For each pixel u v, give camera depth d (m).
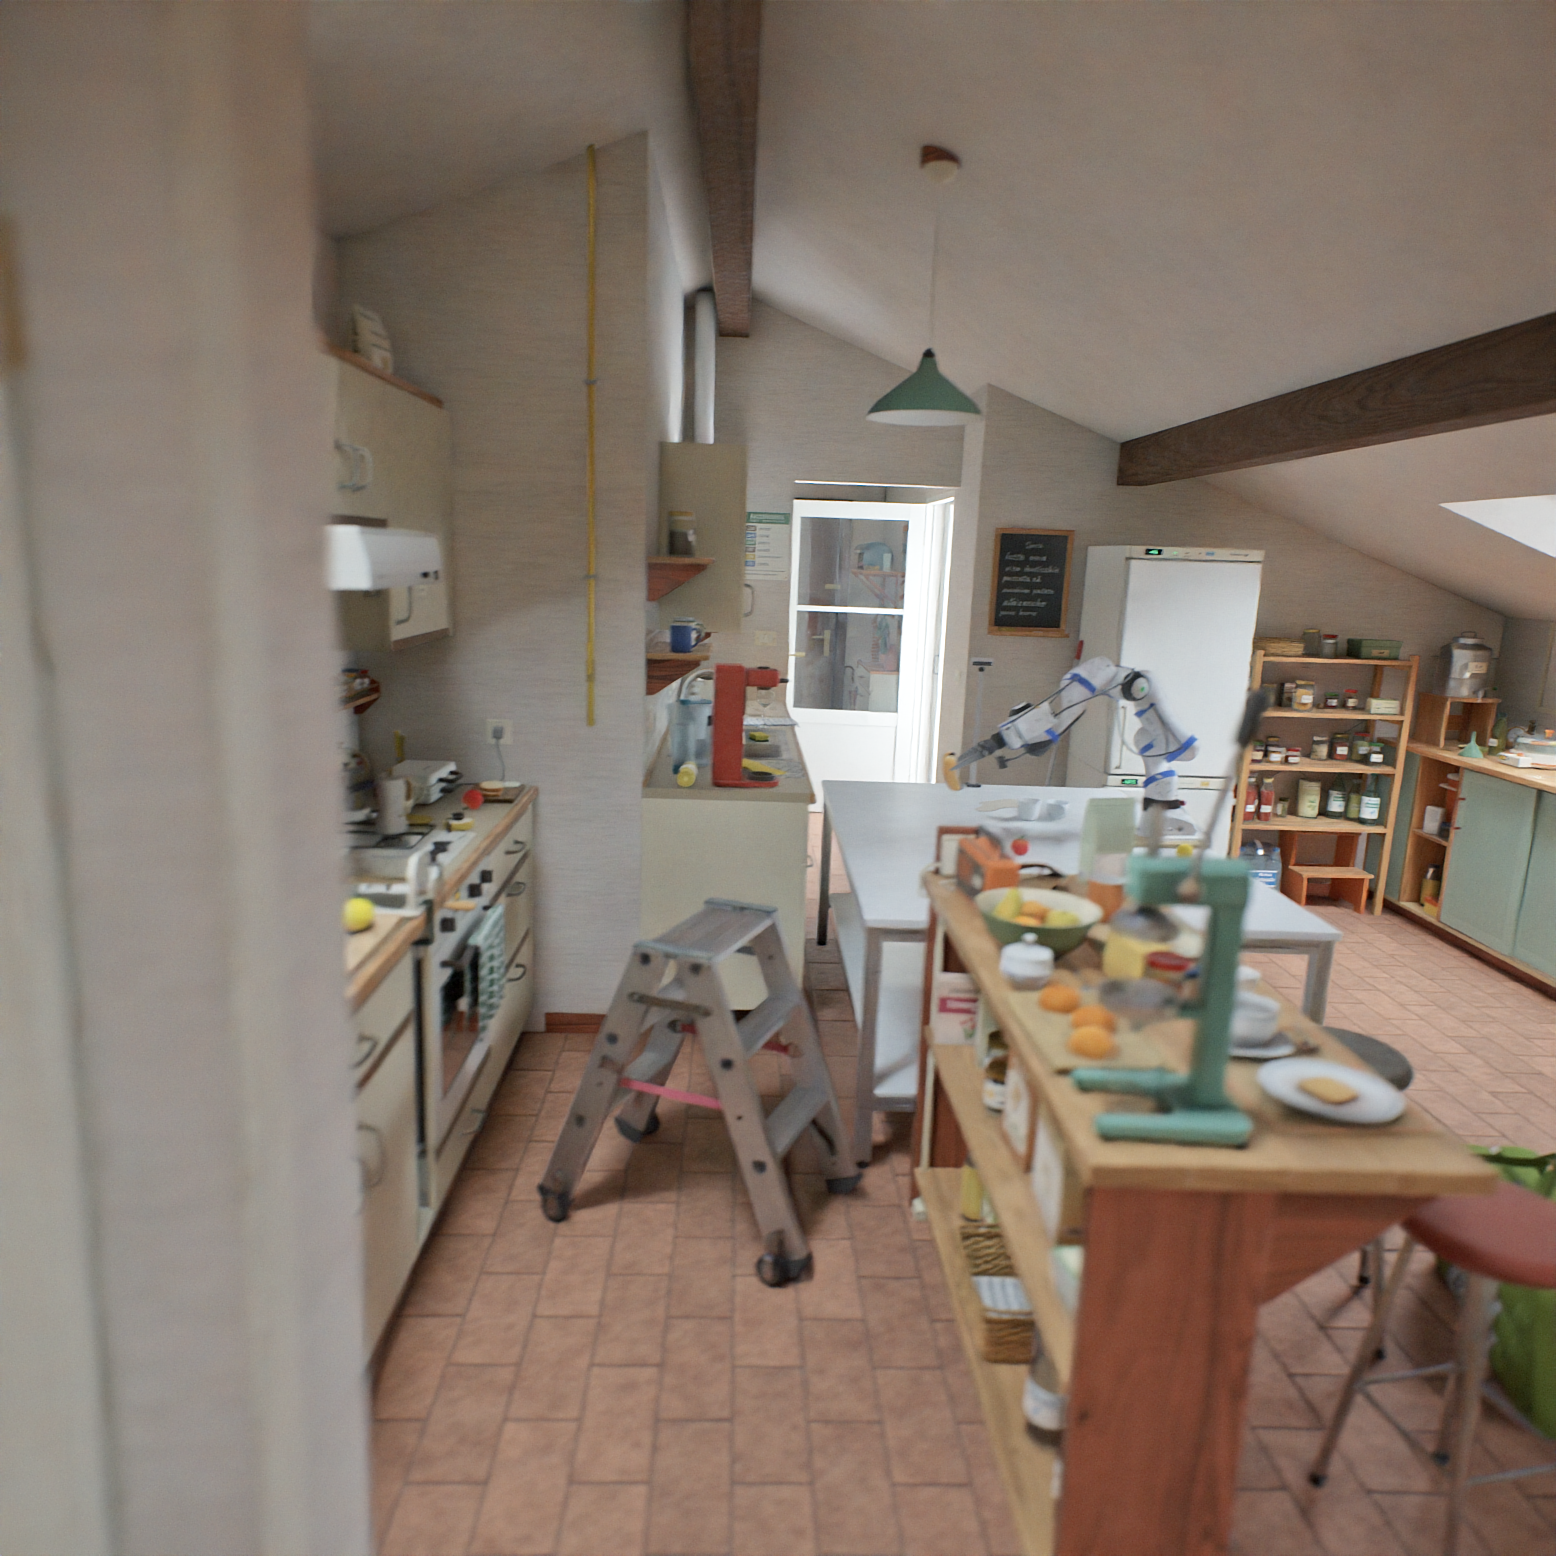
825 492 9.152
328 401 2.504
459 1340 2.418
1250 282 3.109
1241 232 2.846
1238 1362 1.574
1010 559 5.595
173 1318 0.863
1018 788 4.819
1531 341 2.672
